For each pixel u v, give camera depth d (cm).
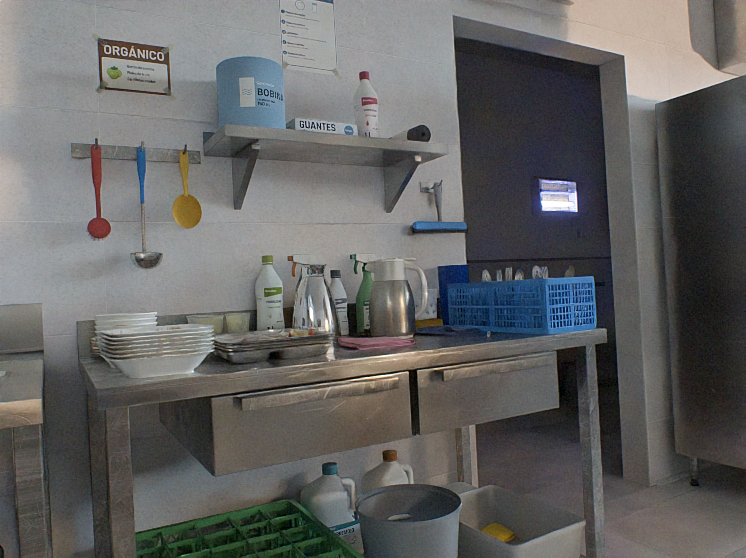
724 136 254.2
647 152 287.3
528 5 251.6
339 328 166.8
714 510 246.1
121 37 170.3
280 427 116.7
